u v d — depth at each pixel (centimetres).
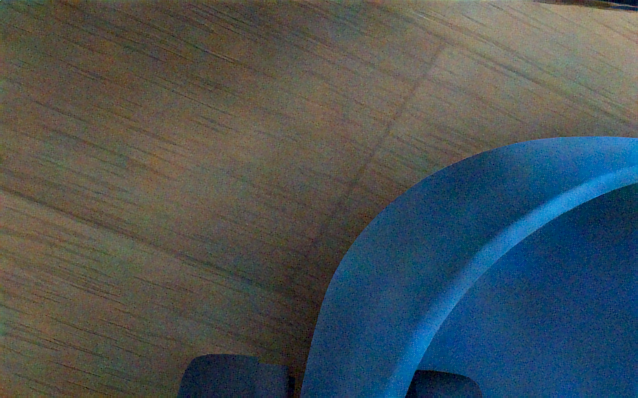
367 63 15.5
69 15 14.3
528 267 16.0
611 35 16.6
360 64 15.5
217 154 15.1
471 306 15.8
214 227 15.1
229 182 15.1
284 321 15.6
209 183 15.1
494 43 16.1
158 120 14.8
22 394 14.6
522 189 11.9
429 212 12.9
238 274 15.3
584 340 16.4
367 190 15.7
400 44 15.7
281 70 15.2
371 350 11.6
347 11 15.4
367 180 15.7
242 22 15.0
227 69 15.0
